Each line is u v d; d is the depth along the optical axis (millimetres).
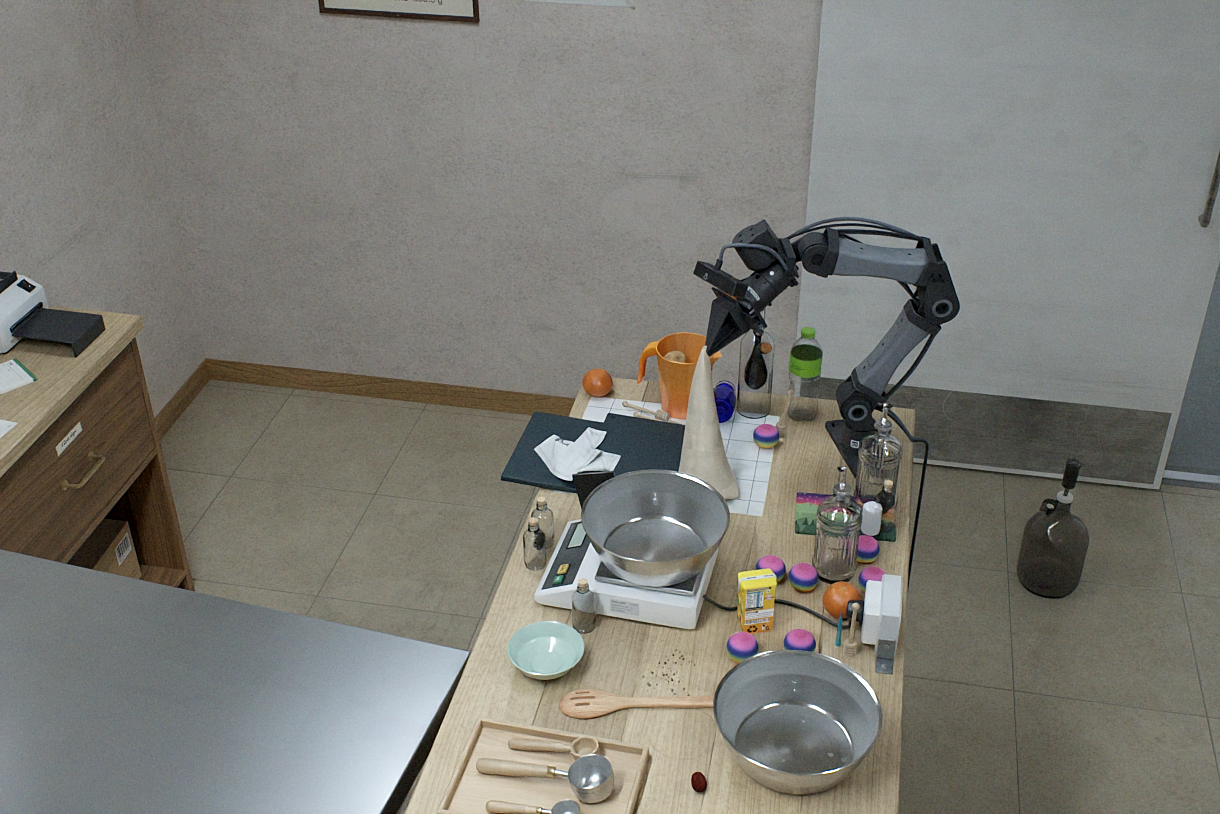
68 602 2375
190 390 4416
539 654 2253
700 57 3627
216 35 3864
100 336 3106
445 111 3856
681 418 2824
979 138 3549
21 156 3430
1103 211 3592
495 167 3921
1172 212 3558
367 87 3862
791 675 2160
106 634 2309
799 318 3941
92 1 3661
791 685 2162
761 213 3839
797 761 2069
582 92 3745
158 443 3378
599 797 1981
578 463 2632
